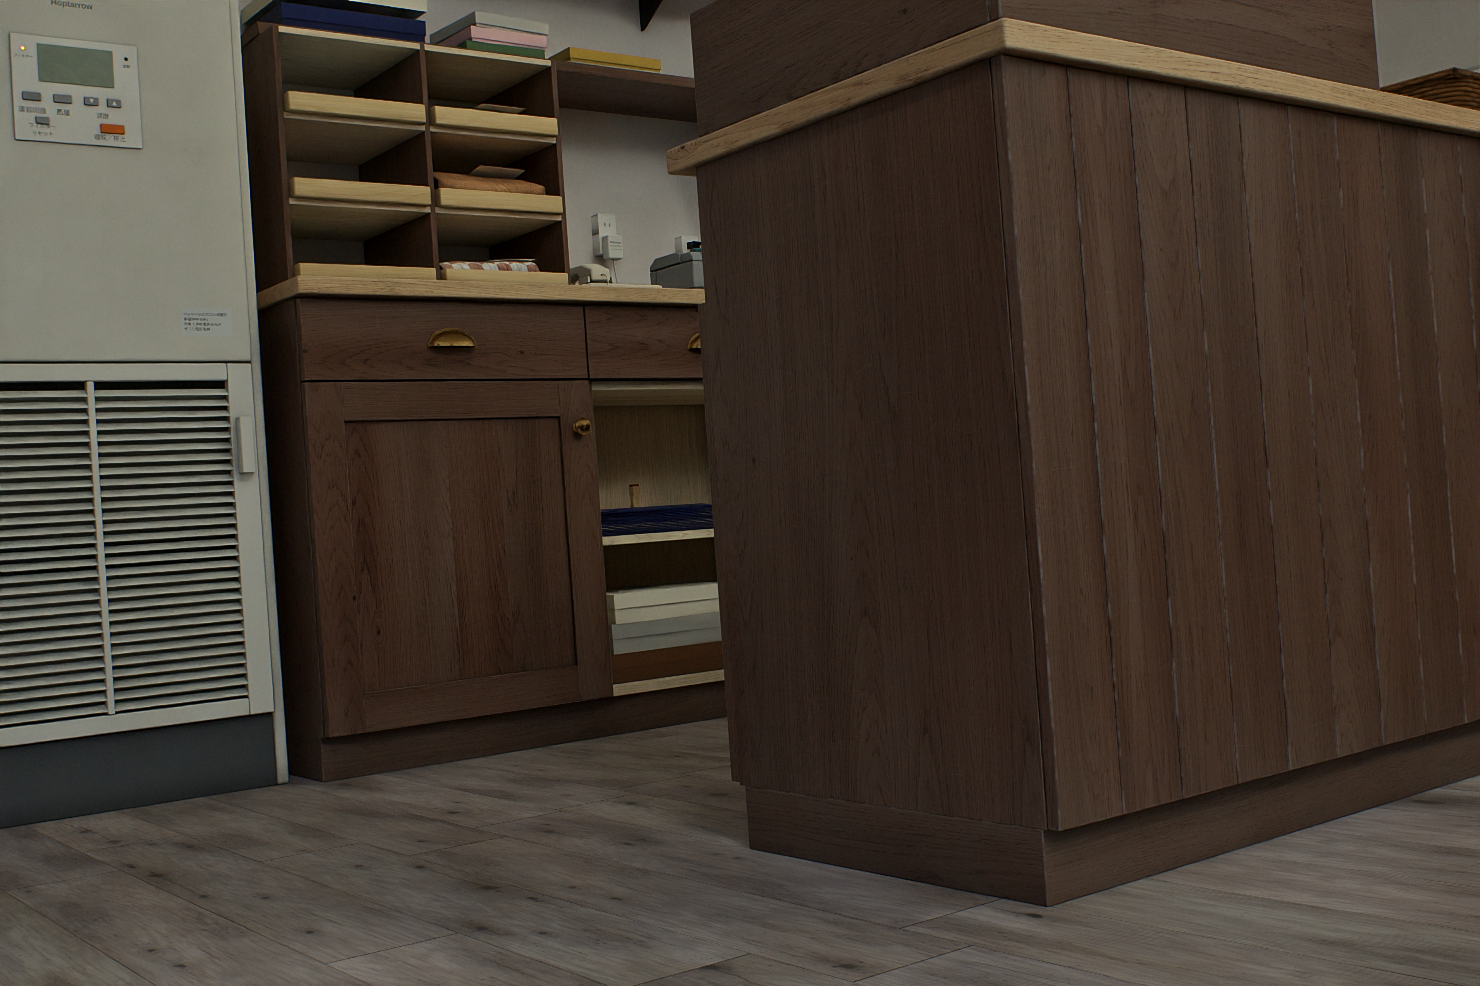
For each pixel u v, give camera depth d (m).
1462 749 2.123
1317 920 1.503
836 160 1.830
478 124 3.203
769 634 1.971
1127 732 1.679
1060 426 1.643
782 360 1.925
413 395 2.968
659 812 2.330
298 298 2.849
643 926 1.672
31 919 1.899
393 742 2.943
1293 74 1.905
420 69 3.154
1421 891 1.577
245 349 2.861
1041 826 1.628
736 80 1.958
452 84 3.416
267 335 2.969
